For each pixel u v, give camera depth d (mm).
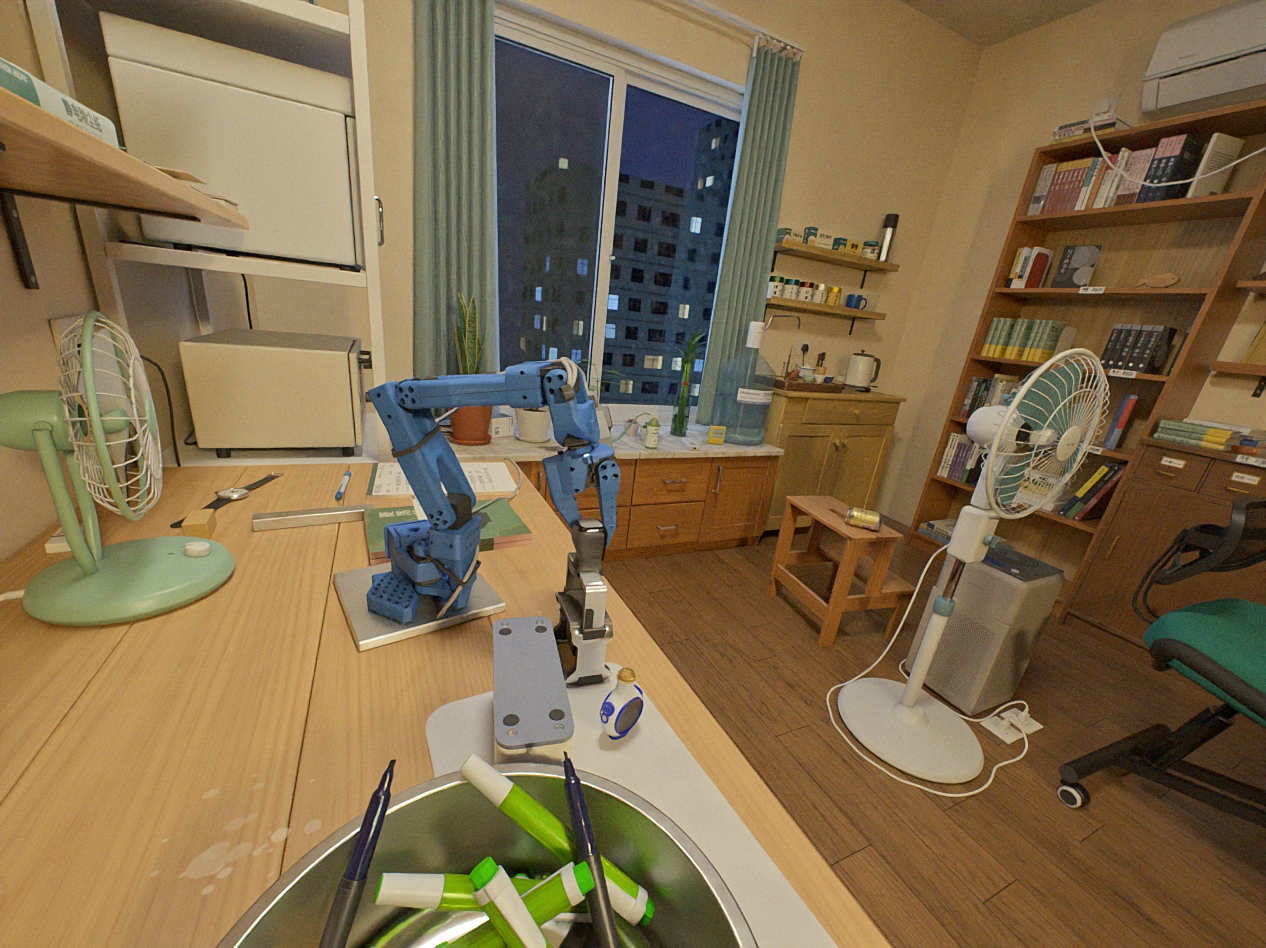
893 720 1462
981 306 2759
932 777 1316
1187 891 1118
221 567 546
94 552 511
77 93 753
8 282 590
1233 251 1744
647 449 2139
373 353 942
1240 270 1806
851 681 1647
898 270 2982
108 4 769
